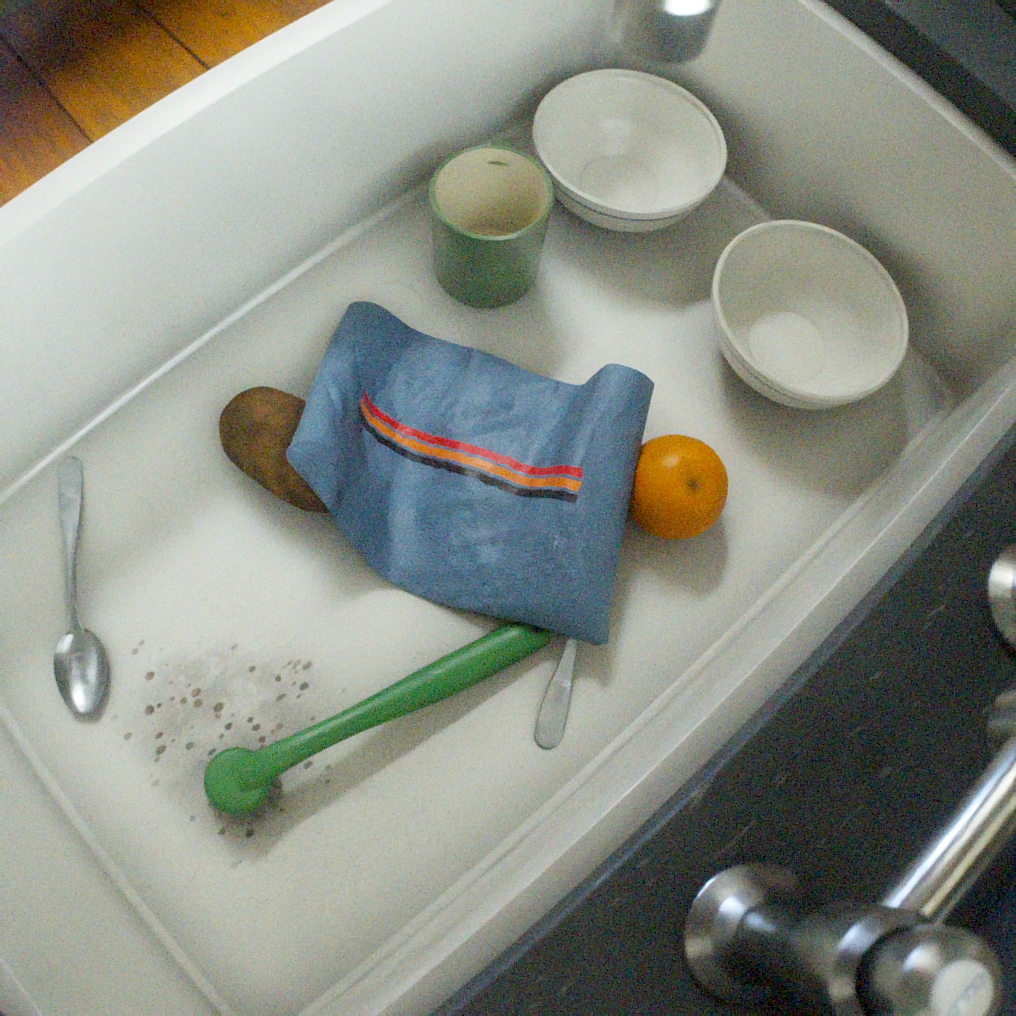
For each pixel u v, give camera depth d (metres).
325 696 0.586
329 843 0.556
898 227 0.623
